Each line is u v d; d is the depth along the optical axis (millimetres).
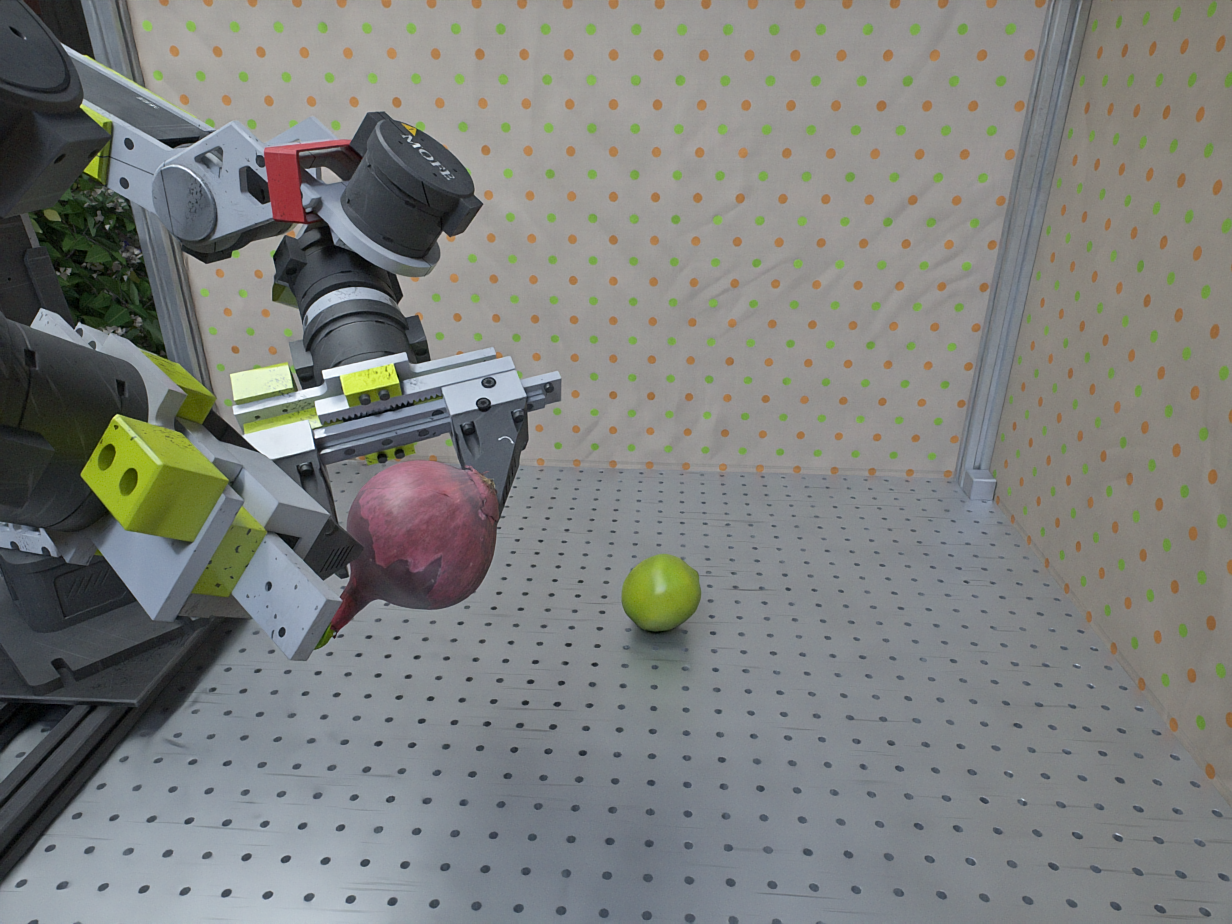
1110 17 753
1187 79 638
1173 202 650
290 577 236
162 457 215
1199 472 608
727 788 580
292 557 241
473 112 886
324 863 527
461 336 992
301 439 423
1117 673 693
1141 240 691
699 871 516
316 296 481
